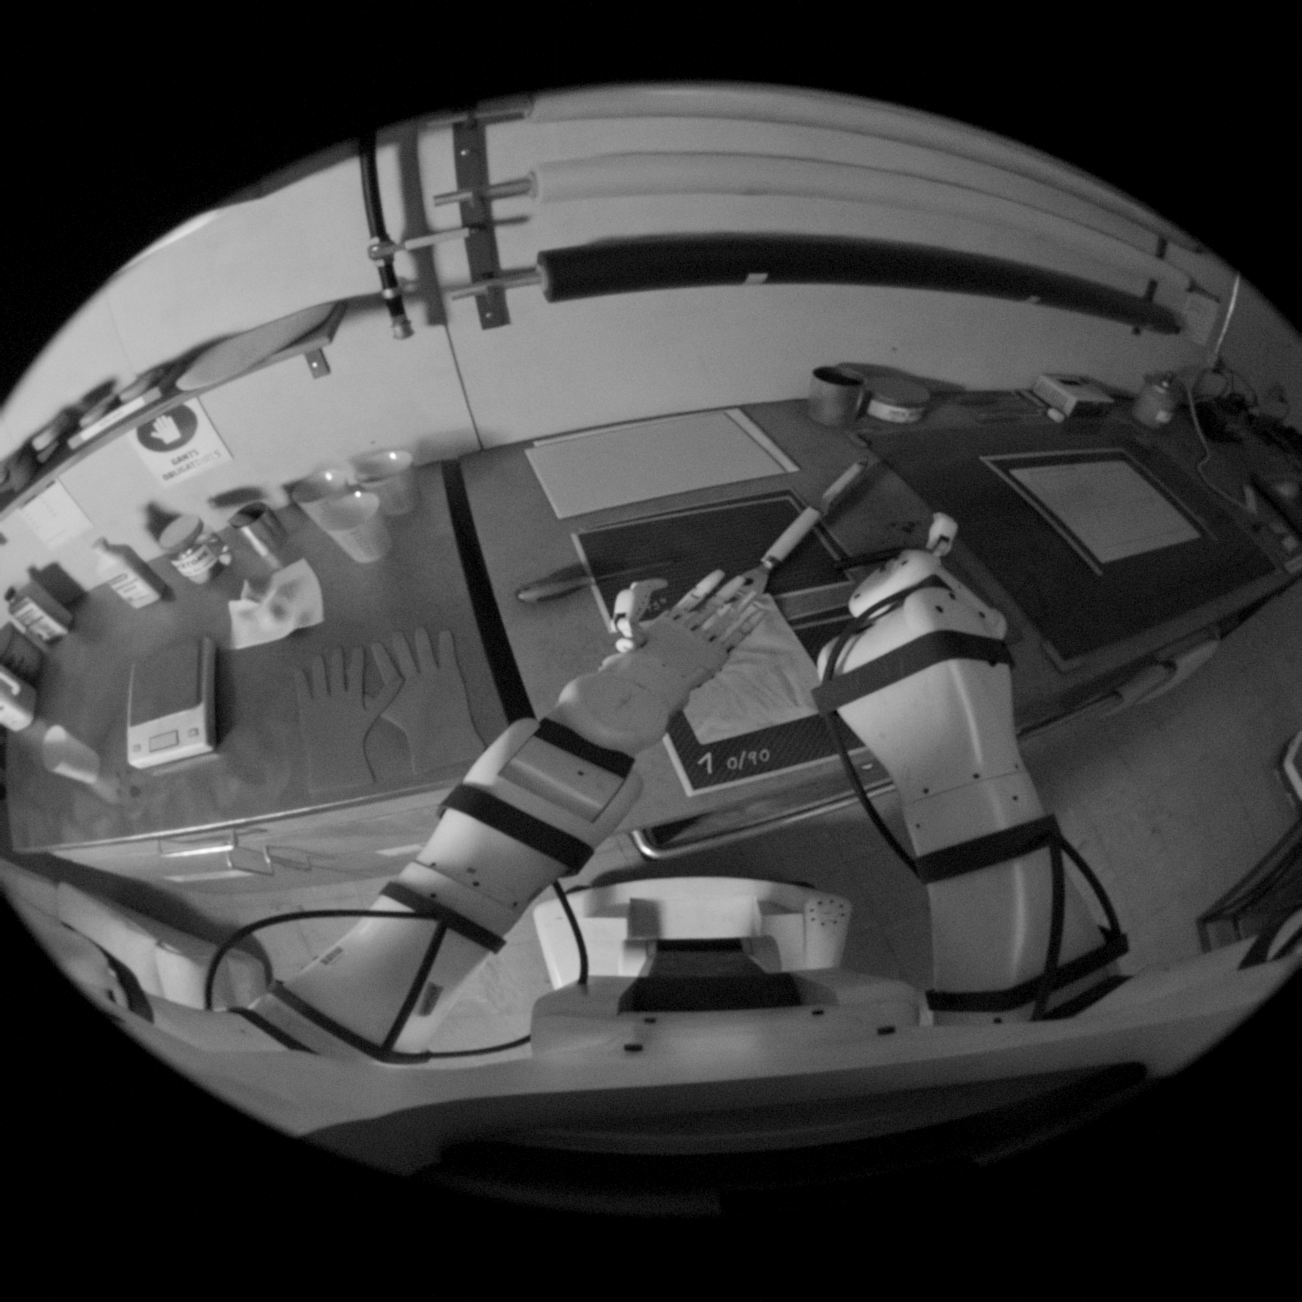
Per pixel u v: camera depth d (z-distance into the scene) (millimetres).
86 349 367
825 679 389
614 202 541
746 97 257
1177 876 1276
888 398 948
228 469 772
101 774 599
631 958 706
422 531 844
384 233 449
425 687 697
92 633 750
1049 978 187
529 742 399
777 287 772
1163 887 1263
